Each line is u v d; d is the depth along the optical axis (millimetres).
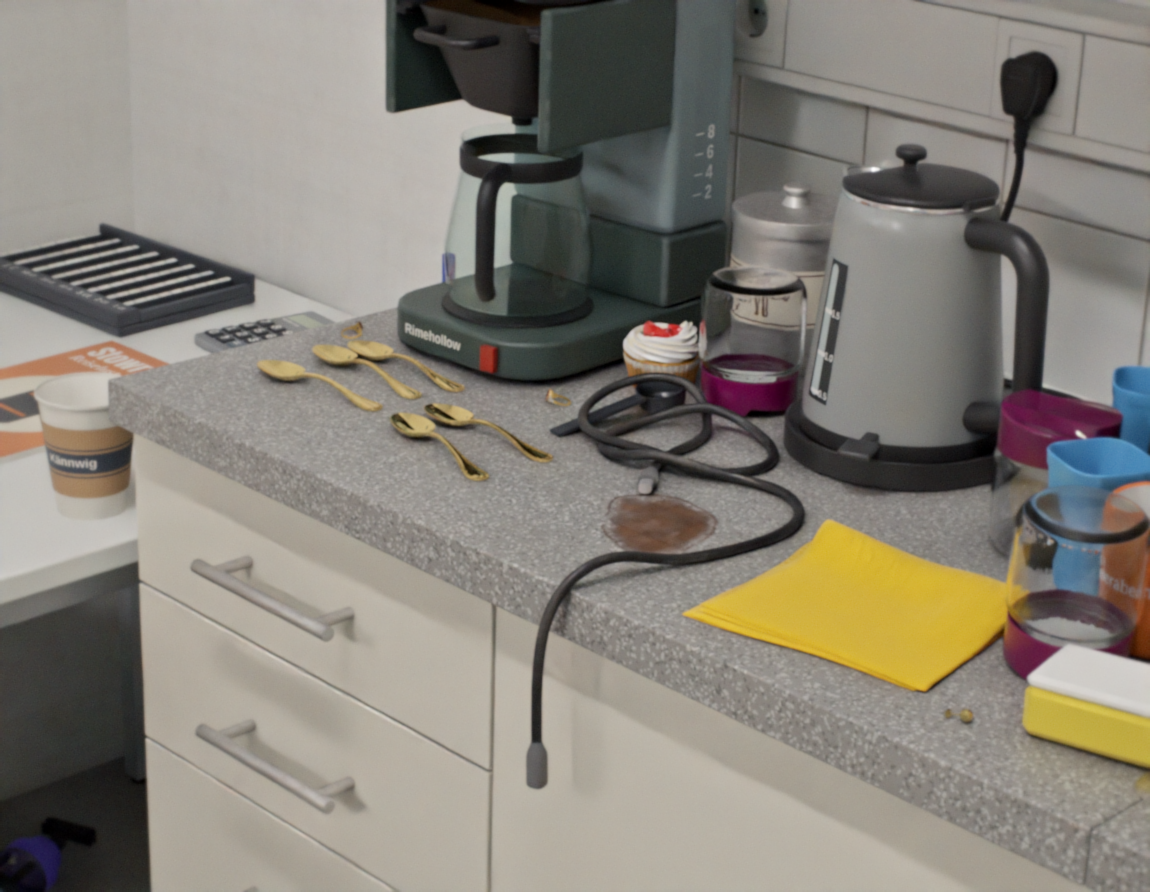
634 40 1940
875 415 1793
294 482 1813
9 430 2278
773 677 1498
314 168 2695
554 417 1921
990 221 1745
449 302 2055
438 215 2557
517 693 1709
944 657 1523
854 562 1643
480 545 1676
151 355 2514
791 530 1707
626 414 1933
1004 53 1887
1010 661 1511
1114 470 1634
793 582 1620
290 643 1904
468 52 1951
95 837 2943
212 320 2630
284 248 2771
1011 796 1370
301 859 1966
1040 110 1866
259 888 2024
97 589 2099
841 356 1801
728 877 1592
